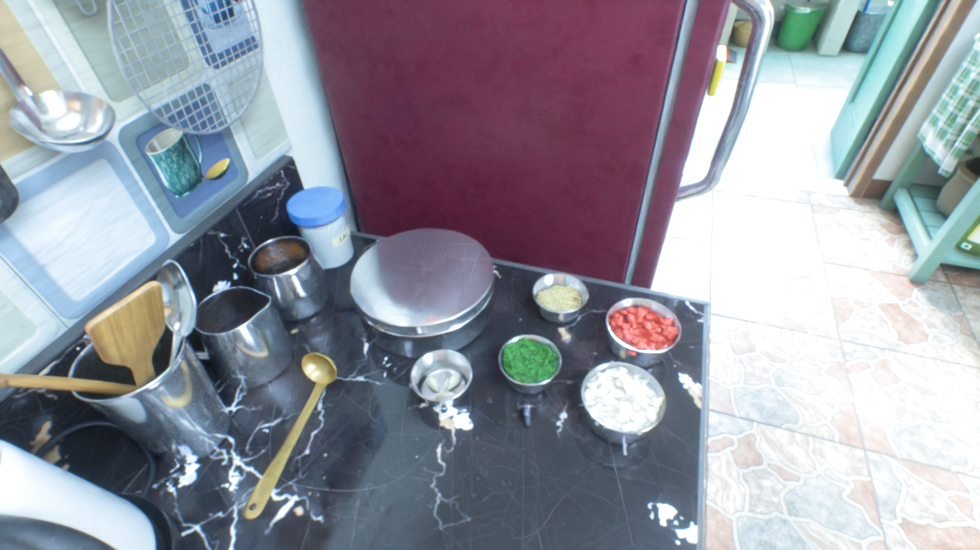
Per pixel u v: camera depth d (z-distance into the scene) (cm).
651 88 62.2
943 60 176.3
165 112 57.9
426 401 59.2
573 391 61.3
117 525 43.1
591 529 49.6
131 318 38.9
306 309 70.7
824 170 233.7
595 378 58.1
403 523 50.7
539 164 74.8
